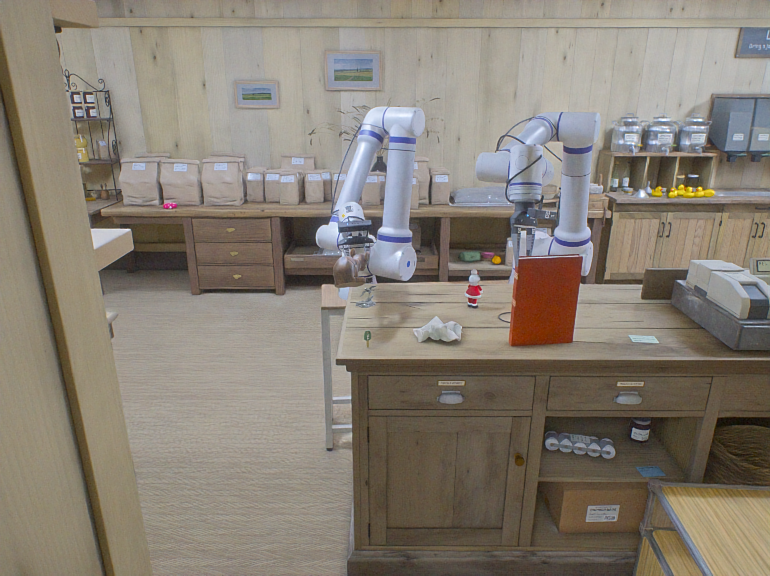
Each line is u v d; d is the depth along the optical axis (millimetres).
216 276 4855
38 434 894
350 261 1859
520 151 1697
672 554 1758
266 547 2202
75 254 963
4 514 816
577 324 2005
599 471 2000
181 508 2406
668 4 4812
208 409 3153
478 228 5481
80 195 978
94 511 1056
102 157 5079
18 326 844
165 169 4775
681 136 4980
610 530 2098
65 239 933
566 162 2311
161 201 4860
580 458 2070
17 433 843
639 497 2050
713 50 4933
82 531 1025
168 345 3943
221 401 3234
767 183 5325
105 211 4650
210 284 4880
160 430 2957
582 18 4850
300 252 5134
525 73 5001
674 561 1732
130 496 1174
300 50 4943
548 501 2203
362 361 1750
